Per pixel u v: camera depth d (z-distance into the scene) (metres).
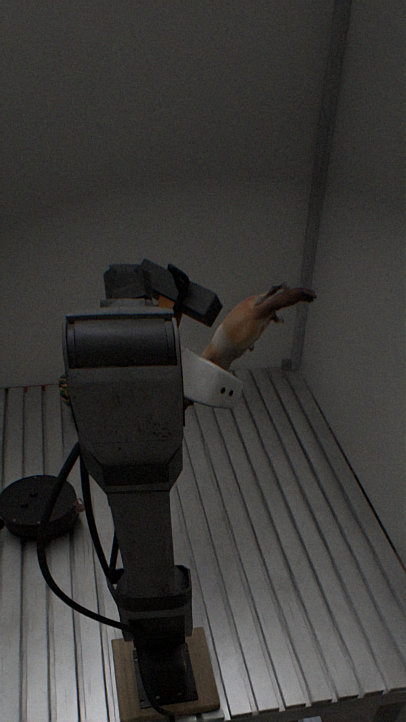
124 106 0.836
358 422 0.970
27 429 1.065
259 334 0.753
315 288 1.067
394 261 0.774
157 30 0.779
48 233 0.946
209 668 0.740
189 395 0.722
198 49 0.803
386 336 0.828
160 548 0.490
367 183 0.814
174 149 0.889
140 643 0.599
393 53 0.701
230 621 0.824
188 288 0.665
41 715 0.710
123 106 0.836
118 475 0.406
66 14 0.750
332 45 0.815
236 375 1.205
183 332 1.126
